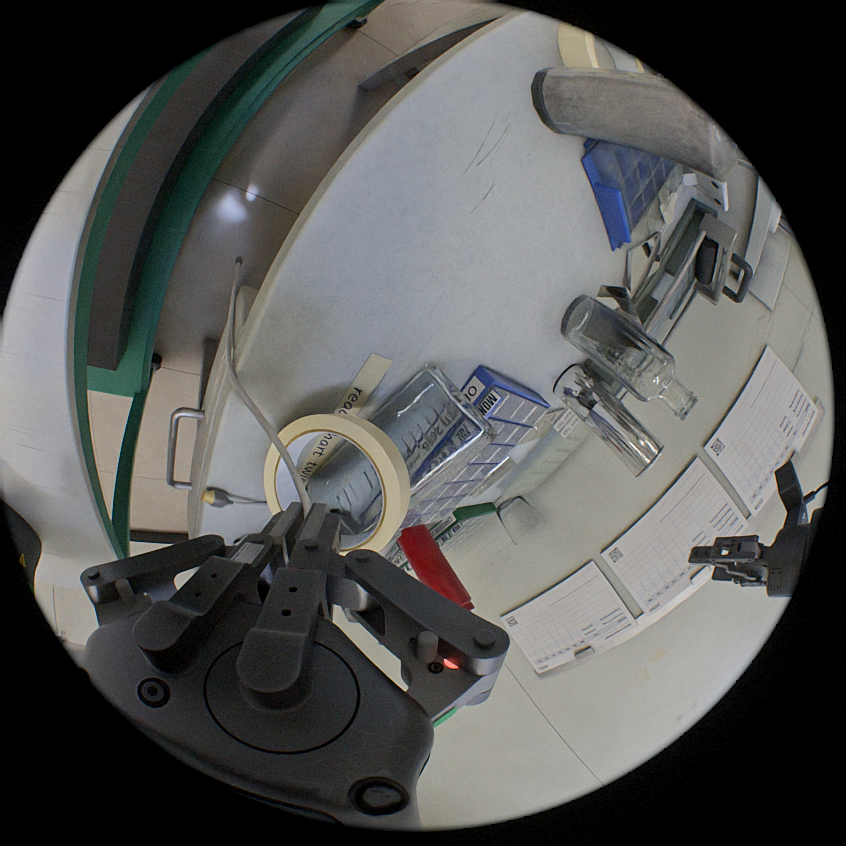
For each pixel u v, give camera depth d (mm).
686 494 397
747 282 213
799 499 84
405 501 173
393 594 69
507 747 449
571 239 196
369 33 272
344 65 351
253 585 69
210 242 572
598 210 184
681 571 361
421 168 116
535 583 595
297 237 117
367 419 231
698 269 313
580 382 333
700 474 382
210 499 185
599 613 462
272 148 475
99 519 165
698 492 378
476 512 532
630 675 347
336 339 168
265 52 162
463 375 252
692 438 411
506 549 669
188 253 554
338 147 554
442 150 111
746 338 318
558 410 423
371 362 193
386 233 136
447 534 494
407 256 152
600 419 309
